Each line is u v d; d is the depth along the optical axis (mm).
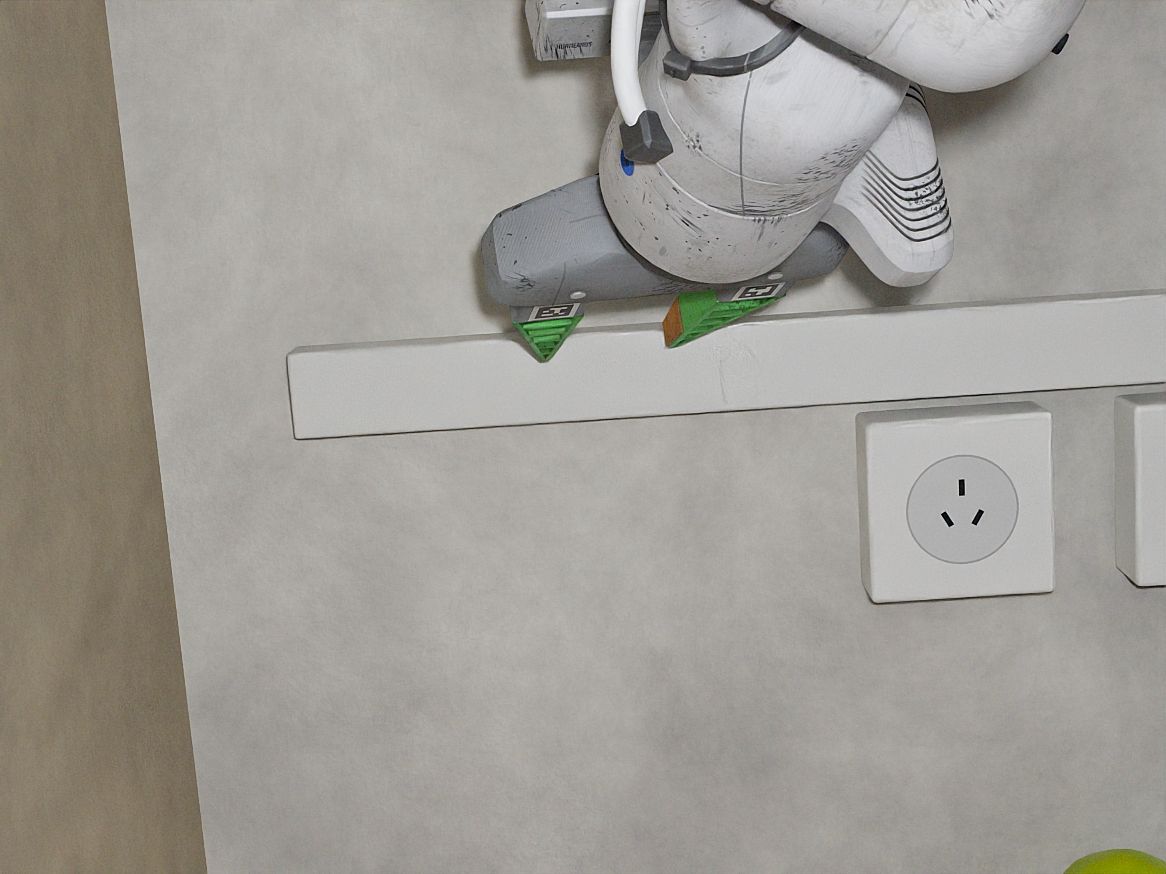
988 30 365
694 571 791
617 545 789
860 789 810
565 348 747
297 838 819
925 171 541
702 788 811
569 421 778
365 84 751
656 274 591
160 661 765
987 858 816
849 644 797
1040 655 796
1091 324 742
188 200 762
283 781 814
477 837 818
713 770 810
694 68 427
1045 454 743
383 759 811
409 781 813
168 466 785
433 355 748
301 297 769
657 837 816
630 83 470
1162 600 791
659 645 798
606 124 753
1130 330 742
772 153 452
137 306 766
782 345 745
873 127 452
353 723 808
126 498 729
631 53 467
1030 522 749
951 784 809
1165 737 803
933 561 753
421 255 765
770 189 472
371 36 747
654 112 477
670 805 813
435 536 790
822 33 393
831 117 444
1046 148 752
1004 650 796
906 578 754
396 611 797
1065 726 803
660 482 783
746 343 745
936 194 540
